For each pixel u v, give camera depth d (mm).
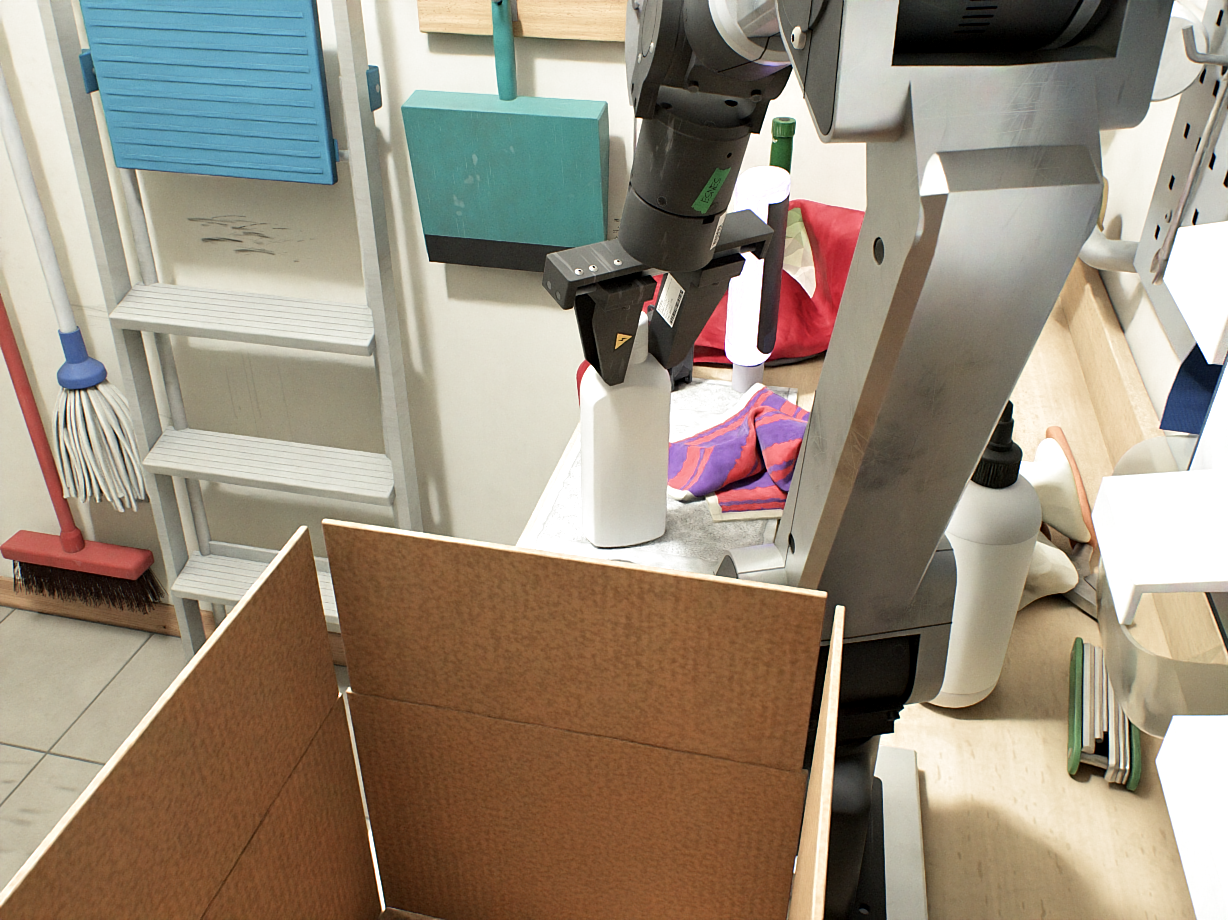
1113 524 253
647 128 552
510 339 1489
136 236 1451
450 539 372
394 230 1441
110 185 1508
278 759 378
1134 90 285
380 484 1508
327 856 431
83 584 1905
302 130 1282
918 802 544
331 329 1398
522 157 1271
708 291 651
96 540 1909
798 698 372
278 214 1470
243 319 1422
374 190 1304
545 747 416
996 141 275
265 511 1774
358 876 467
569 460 843
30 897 259
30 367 1726
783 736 383
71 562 1824
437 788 446
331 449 1559
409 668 411
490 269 1438
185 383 1668
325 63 1339
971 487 551
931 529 378
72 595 1865
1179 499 253
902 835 526
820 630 354
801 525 391
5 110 1406
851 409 332
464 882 477
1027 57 279
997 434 539
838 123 275
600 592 368
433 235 1377
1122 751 571
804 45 291
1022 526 544
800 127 1246
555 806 434
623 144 1305
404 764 442
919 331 299
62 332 1577
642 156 562
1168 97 670
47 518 1909
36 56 1428
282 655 372
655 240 583
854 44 266
